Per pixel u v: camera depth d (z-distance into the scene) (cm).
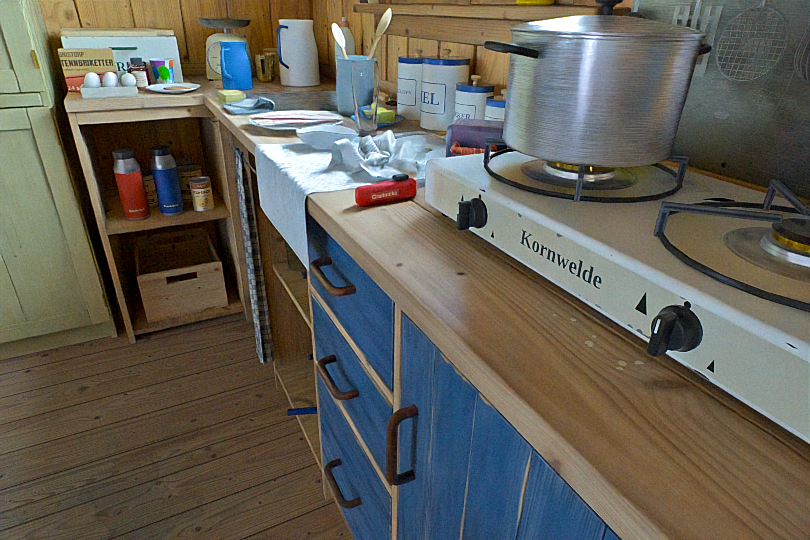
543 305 52.1
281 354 165.5
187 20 202.8
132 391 169.0
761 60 69.9
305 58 184.1
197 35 206.5
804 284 40.6
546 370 42.6
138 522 126.5
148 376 175.9
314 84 190.0
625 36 50.6
